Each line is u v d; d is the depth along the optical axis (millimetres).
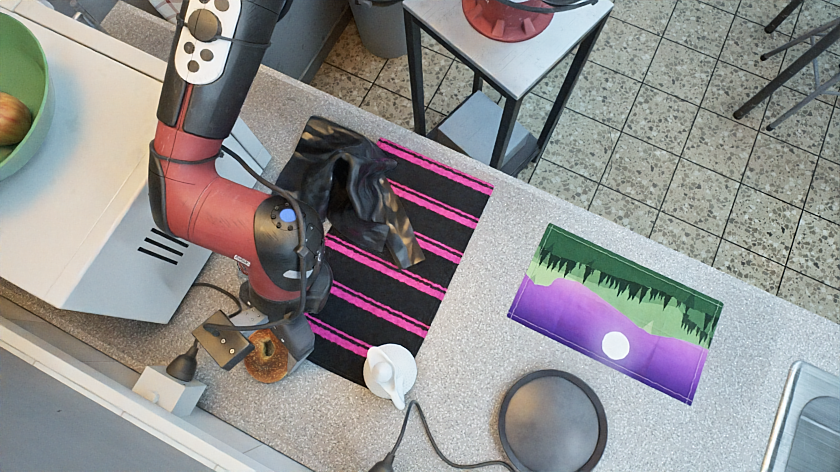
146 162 656
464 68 2046
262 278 576
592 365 849
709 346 857
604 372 846
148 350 851
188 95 505
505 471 803
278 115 975
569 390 823
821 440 976
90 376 673
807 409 945
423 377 842
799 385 839
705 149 1953
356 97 2006
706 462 808
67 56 700
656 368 847
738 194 1902
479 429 820
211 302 874
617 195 1898
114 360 845
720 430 822
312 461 805
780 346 859
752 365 850
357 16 1836
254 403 829
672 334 862
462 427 821
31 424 521
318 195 873
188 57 490
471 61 1064
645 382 841
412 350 850
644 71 2047
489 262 897
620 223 1868
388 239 896
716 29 2105
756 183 1915
